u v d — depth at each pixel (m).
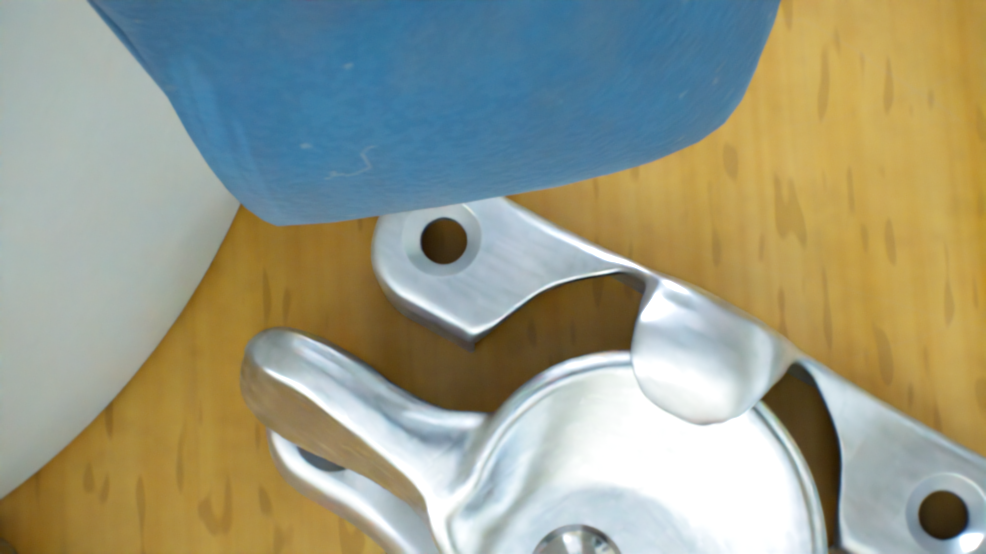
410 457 0.157
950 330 0.170
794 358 0.157
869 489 0.161
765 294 0.172
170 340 0.176
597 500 0.159
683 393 0.153
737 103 0.063
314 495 0.170
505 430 0.156
